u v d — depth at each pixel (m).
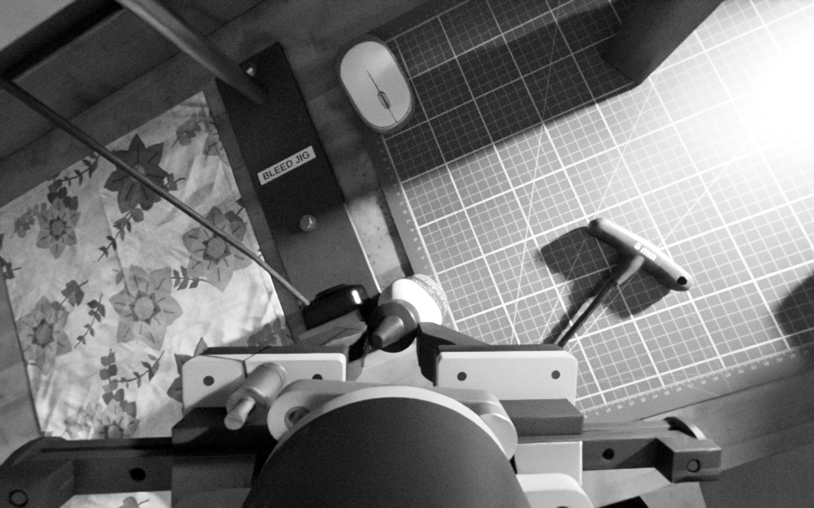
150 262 0.342
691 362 0.245
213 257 0.328
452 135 0.290
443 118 0.292
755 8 0.253
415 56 0.301
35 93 0.331
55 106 0.352
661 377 0.248
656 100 0.261
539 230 0.271
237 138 0.326
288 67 0.321
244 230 0.324
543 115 0.277
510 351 0.090
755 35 0.251
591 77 0.271
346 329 0.140
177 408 0.324
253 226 0.323
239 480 0.063
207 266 0.329
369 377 0.292
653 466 0.080
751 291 0.241
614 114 0.266
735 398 0.241
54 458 0.067
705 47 0.257
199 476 0.064
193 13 0.320
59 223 0.367
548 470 0.068
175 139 0.345
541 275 0.269
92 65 0.328
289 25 0.330
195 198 0.336
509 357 0.085
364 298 0.269
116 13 0.295
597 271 0.261
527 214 0.274
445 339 0.128
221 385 0.079
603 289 0.253
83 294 0.355
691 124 0.256
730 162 0.249
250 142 0.323
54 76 0.323
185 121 0.344
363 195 0.304
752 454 0.237
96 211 0.358
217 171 0.333
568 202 0.268
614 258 0.259
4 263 0.378
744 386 0.238
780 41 0.248
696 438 0.080
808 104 0.242
